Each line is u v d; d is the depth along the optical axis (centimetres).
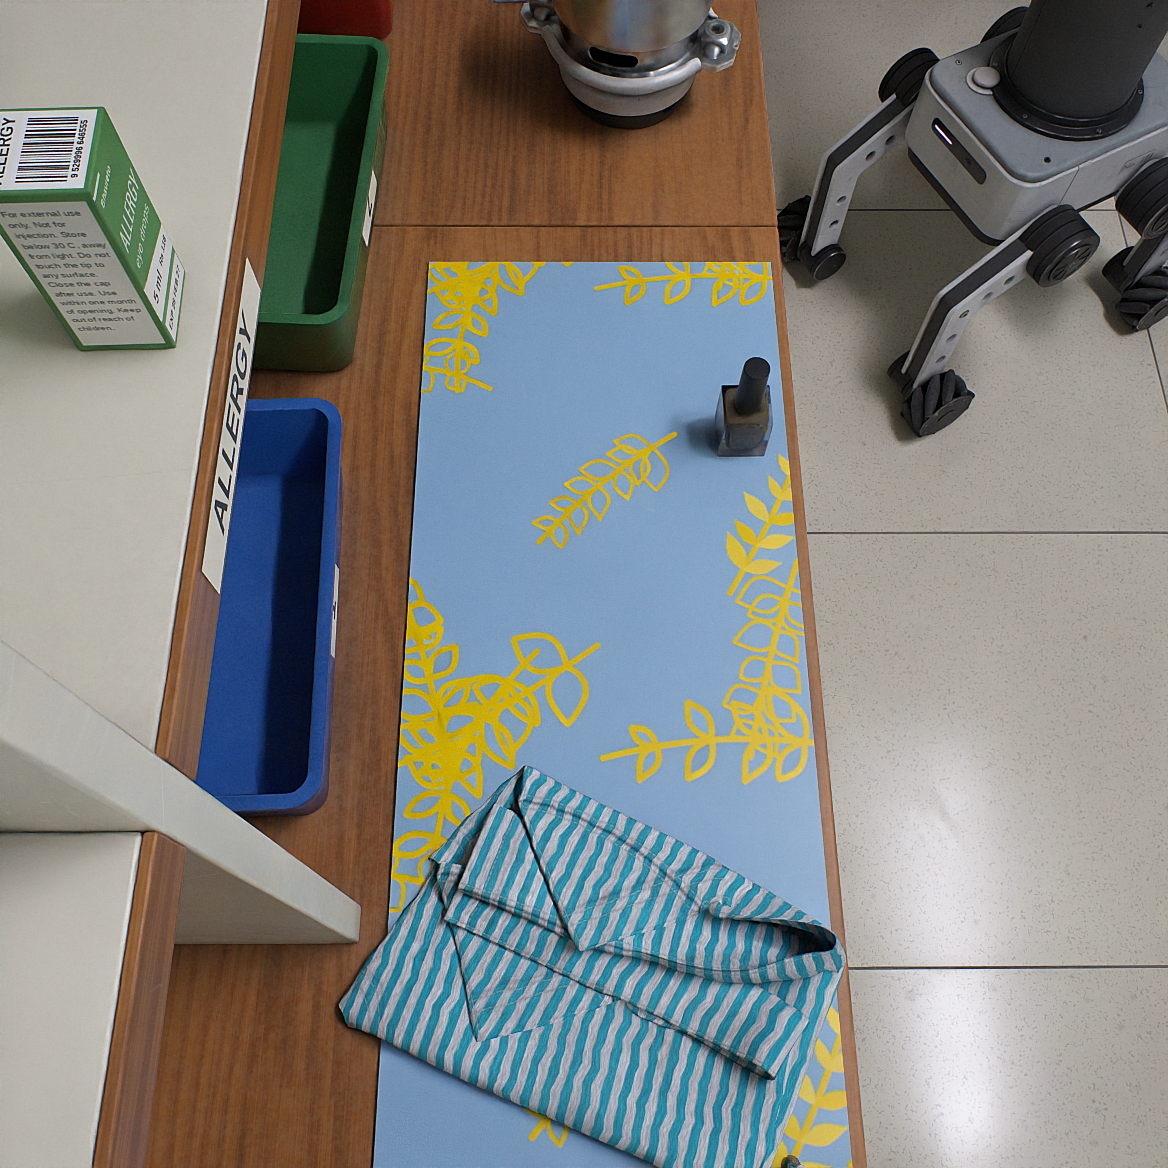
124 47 38.6
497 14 79.3
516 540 62.5
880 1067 133.4
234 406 34.2
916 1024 135.4
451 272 69.9
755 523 63.0
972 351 174.6
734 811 56.5
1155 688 152.7
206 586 31.7
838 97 195.7
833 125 193.1
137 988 26.6
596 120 74.8
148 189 36.1
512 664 59.6
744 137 74.9
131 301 31.6
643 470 64.3
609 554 62.2
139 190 31.0
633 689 59.1
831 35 201.7
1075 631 156.0
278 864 39.3
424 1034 51.0
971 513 163.2
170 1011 52.8
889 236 183.5
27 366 33.4
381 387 66.8
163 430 32.6
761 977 50.5
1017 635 155.6
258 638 60.0
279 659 59.5
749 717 58.5
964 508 163.5
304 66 70.7
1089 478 165.7
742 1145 49.1
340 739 58.1
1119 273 172.9
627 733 58.1
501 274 69.8
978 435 168.5
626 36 66.9
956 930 139.8
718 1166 48.7
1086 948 139.0
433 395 66.2
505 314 68.6
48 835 27.9
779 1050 49.6
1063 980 137.5
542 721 58.3
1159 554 160.8
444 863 54.2
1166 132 142.5
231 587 61.2
